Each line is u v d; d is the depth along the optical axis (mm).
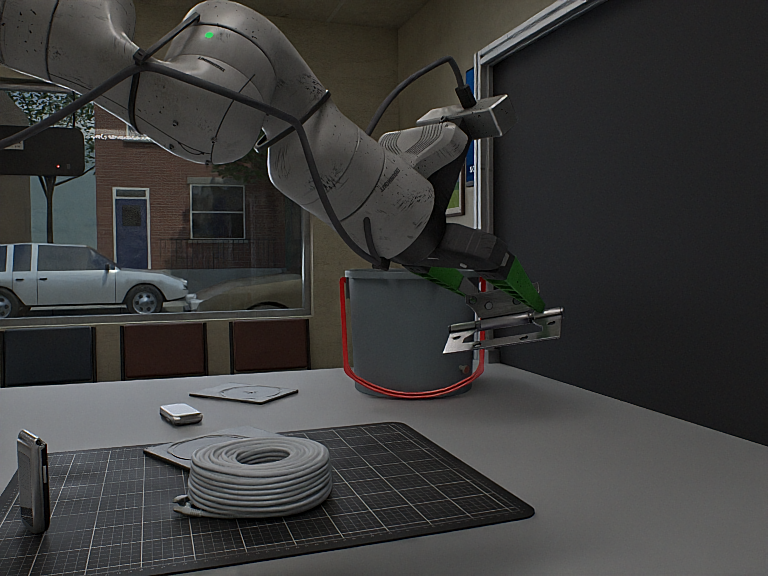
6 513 736
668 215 1171
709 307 1086
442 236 504
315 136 427
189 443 1000
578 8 1357
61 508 753
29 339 3305
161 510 749
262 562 627
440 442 1030
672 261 1165
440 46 3411
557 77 1492
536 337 537
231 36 387
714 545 650
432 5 3495
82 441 1041
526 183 1633
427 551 649
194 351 3589
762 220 982
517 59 1658
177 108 370
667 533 681
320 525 707
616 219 1309
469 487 821
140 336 3503
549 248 1542
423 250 500
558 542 665
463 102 528
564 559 627
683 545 652
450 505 762
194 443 1000
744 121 1008
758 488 806
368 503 770
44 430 1107
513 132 1687
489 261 485
